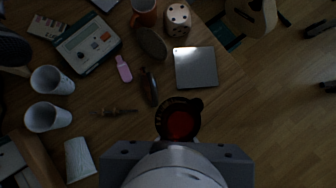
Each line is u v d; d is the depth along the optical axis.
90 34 0.598
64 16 0.656
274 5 1.108
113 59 0.634
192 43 0.655
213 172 0.110
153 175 0.092
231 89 0.629
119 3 0.673
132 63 0.634
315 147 1.337
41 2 0.662
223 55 0.650
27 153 0.508
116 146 0.170
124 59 0.635
